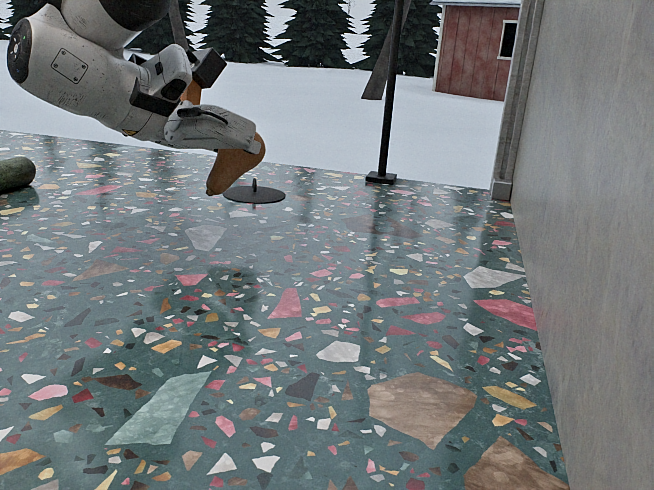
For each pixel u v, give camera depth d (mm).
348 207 1021
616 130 419
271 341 560
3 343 521
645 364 293
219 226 874
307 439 427
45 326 555
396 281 721
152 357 518
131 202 959
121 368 498
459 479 398
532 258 734
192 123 729
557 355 502
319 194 1091
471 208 1073
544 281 623
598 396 365
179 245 786
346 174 1267
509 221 1009
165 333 560
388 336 585
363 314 628
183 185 1084
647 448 274
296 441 424
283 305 635
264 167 1276
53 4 664
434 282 727
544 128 804
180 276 689
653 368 282
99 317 580
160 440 415
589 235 453
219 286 671
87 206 922
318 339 570
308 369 517
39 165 1153
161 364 508
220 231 853
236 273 710
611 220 397
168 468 389
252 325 587
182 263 728
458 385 510
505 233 942
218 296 645
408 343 575
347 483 388
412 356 551
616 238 378
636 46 398
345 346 560
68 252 735
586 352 409
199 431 427
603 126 460
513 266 800
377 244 847
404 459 414
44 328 552
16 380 470
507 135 1153
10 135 1420
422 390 498
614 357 345
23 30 618
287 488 380
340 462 406
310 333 580
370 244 845
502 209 1082
